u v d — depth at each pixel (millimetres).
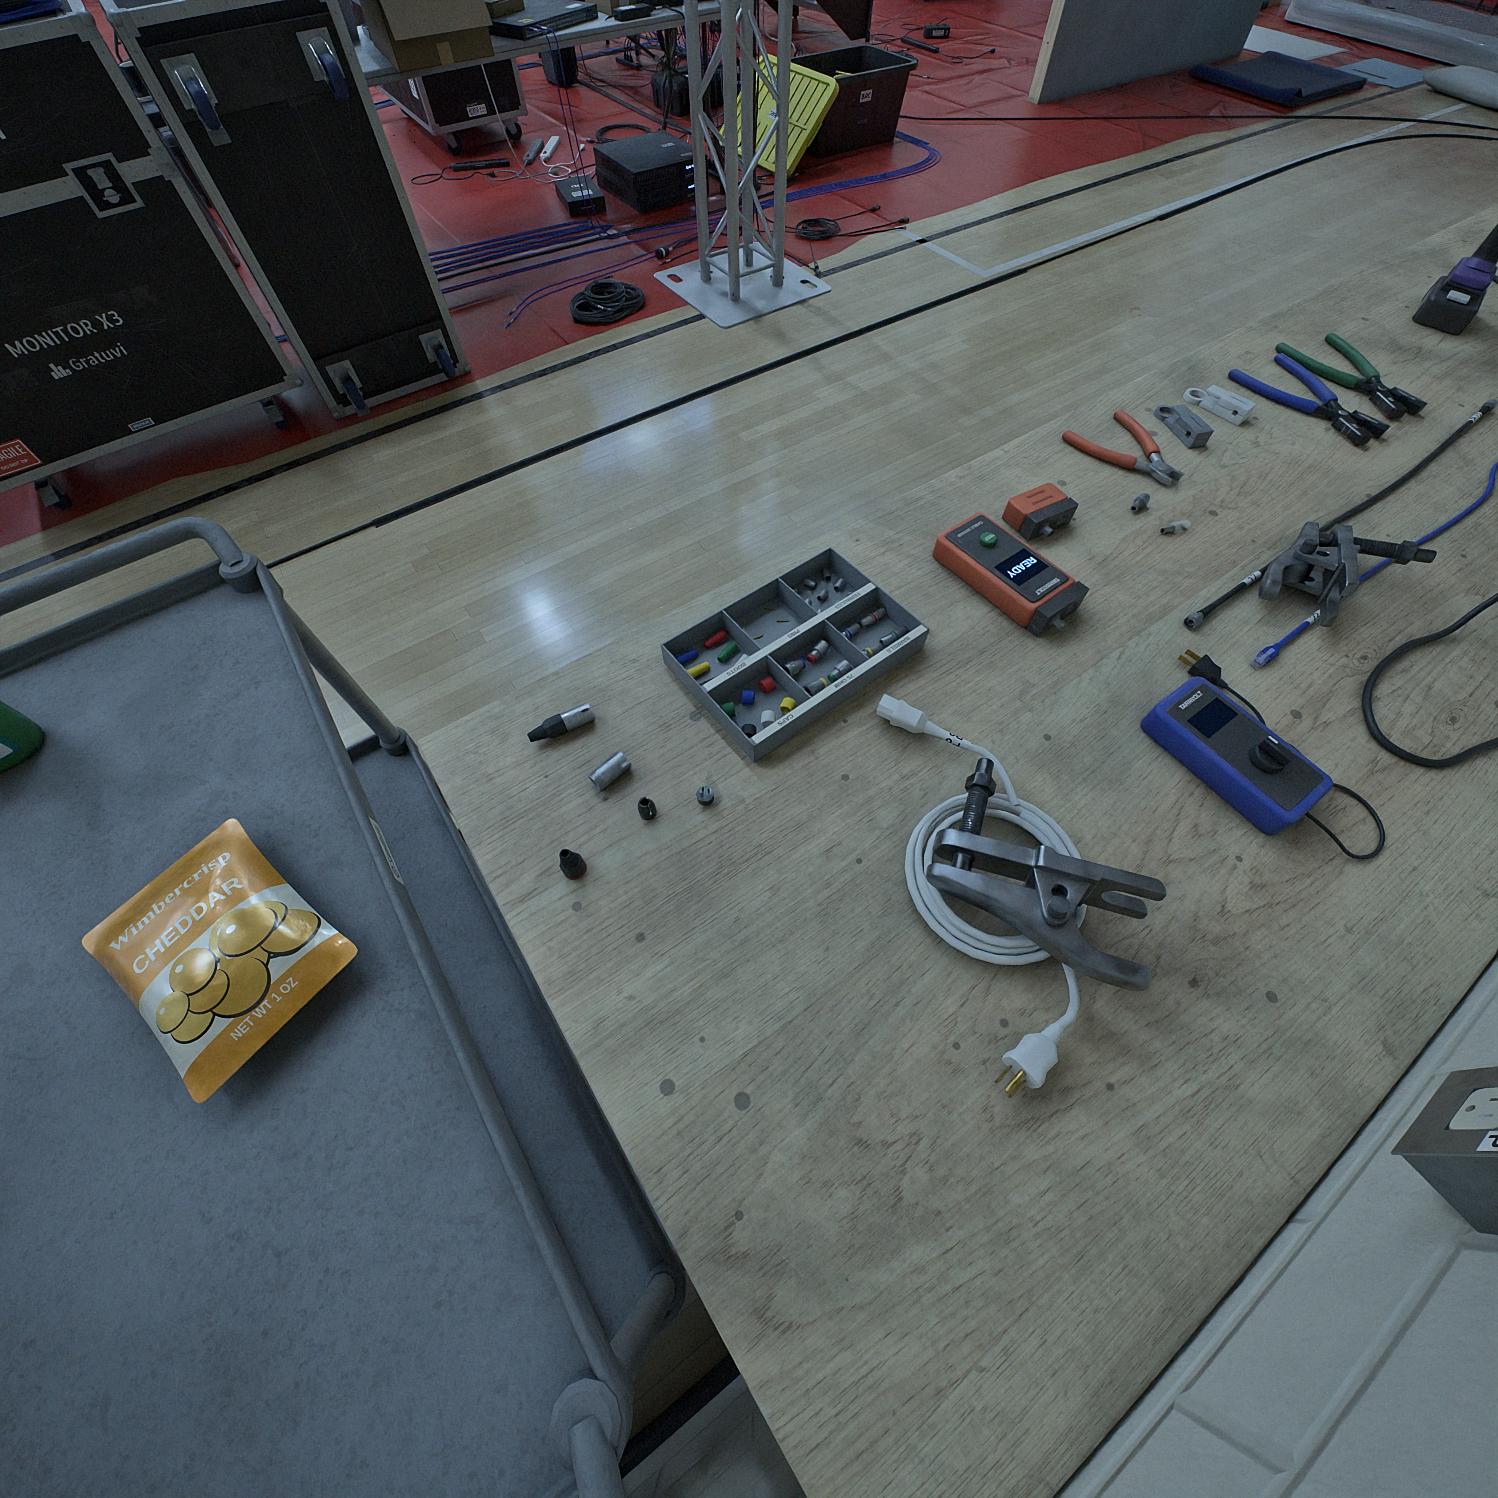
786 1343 400
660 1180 445
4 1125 457
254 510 2172
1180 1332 399
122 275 1844
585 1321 387
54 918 536
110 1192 436
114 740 628
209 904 496
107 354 1945
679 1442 888
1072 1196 438
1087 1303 408
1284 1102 465
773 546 2054
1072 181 3581
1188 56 4694
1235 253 3122
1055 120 4113
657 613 1912
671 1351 1066
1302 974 511
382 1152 450
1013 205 3404
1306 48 5121
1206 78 4536
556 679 668
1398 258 1163
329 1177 442
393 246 2153
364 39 2612
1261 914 536
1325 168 3729
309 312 2149
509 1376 388
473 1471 366
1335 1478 269
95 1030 491
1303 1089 469
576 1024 498
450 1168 445
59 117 1573
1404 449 862
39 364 1870
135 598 700
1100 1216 431
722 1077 478
